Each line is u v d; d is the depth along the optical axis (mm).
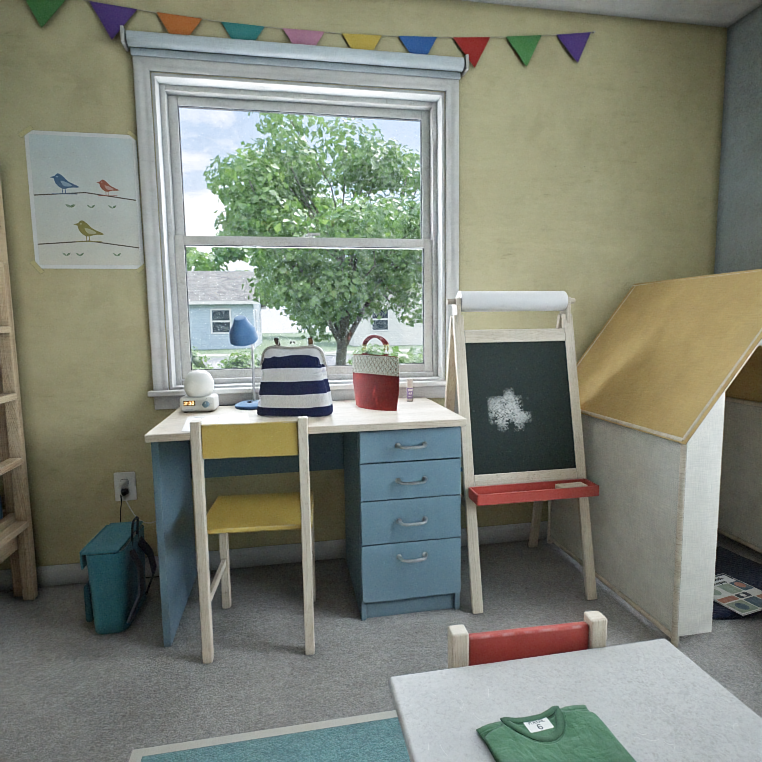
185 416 1933
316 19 2121
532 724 714
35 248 2020
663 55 2412
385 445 1792
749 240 2378
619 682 802
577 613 1890
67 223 2031
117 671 1608
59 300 2055
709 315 1871
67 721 1407
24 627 1853
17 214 1997
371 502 1804
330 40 2139
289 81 2126
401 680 814
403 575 1854
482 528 2488
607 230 2452
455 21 2223
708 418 1613
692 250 2545
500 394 1998
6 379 1941
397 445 1789
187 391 2007
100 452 2142
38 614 1936
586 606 1935
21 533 2007
